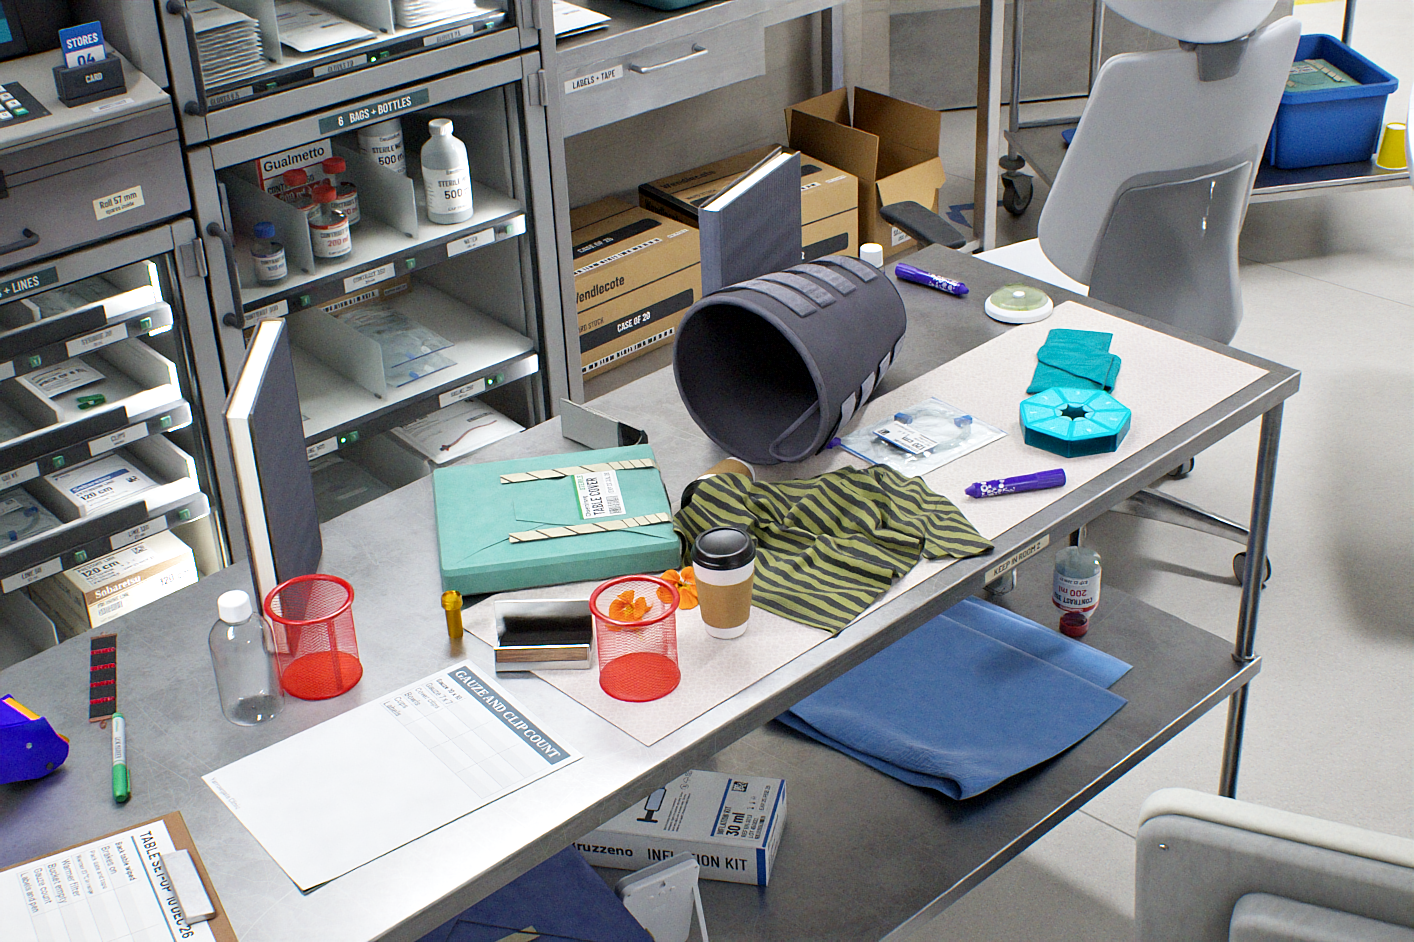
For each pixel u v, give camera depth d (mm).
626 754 1889
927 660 2744
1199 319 3282
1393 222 5026
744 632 2054
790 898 2349
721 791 2431
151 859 1779
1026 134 5012
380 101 3096
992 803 2483
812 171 4287
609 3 3693
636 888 2150
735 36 3731
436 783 1860
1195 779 3168
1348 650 3452
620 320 3966
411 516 2285
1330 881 1223
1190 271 3243
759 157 4371
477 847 1782
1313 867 1222
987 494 2261
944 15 5691
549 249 3428
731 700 1956
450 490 2256
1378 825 3055
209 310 3034
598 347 3950
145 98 2763
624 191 4476
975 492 2258
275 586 2010
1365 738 3240
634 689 1950
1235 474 3983
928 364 2563
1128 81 3012
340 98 3047
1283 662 3429
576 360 3564
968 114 5824
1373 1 6594
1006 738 2587
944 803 2487
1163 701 2650
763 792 2425
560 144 3359
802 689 1994
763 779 2447
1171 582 3657
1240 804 1253
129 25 2798
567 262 3465
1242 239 4973
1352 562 3690
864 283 2457
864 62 4821
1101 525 3837
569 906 2060
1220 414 2417
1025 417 2372
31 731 1864
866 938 2286
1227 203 3215
